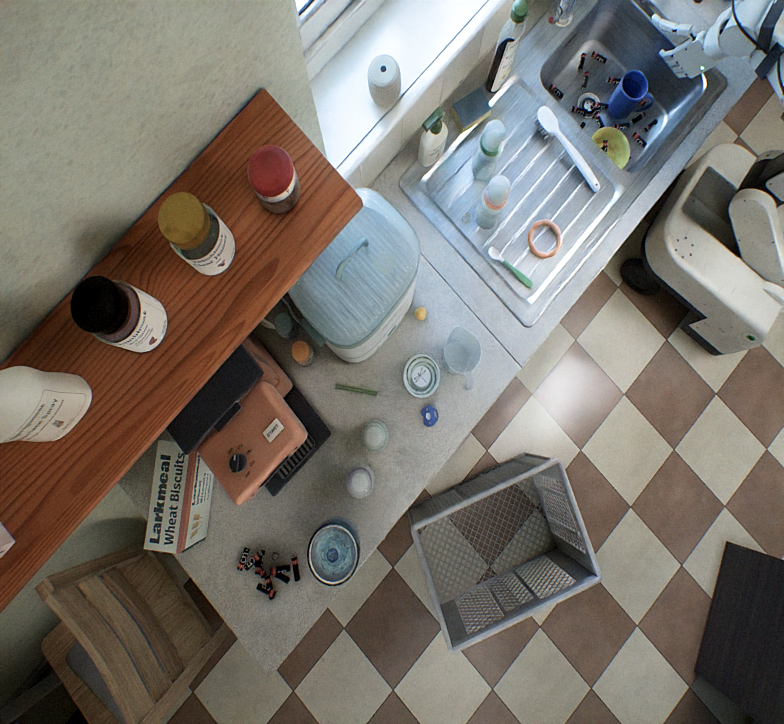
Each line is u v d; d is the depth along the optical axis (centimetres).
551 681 195.0
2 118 43.8
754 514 202.8
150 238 65.3
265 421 87.6
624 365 209.9
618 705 194.1
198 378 63.2
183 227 54.6
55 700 193.5
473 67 127.5
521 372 209.3
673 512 202.8
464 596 194.8
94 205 58.7
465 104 123.1
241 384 87.1
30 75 43.3
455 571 199.8
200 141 65.9
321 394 118.0
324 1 96.4
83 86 47.8
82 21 43.7
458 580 199.4
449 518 202.2
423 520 163.3
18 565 60.4
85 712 150.8
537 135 126.3
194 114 61.8
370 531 114.3
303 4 95.0
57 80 45.4
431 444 116.7
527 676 195.2
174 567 199.5
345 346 94.0
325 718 193.1
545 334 119.9
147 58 51.3
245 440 87.2
